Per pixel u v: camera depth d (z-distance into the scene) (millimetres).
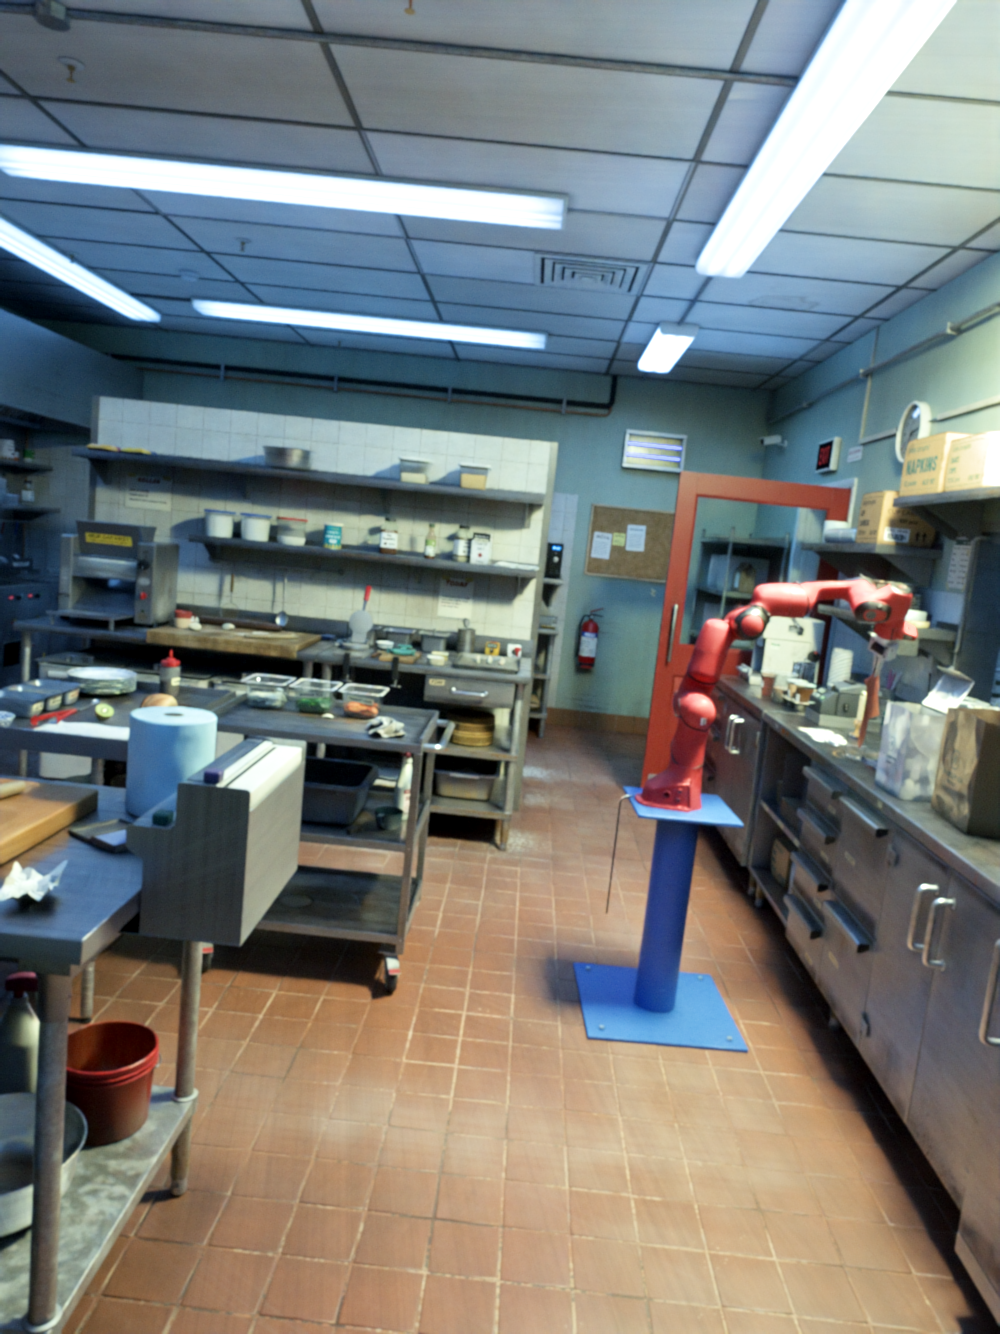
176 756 1860
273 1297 1872
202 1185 2161
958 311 4265
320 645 4883
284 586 5209
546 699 7432
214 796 1505
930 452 3764
